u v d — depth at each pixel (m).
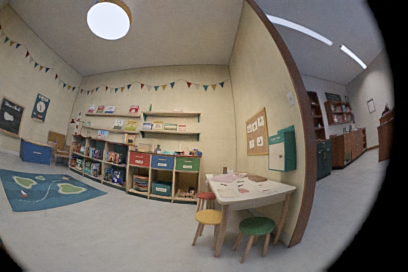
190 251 0.553
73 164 2.272
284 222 0.473
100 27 1.679
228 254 0.454
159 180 2.085
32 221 0.254
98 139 2.411
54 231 0.336
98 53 2.564
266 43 1.021
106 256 0.360
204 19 1.738
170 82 2.852
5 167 0.526
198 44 2.306
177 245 0.636
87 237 0.481
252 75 1.510
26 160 1.233
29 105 1.656
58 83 2.548
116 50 2.520
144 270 0.319
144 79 3.001
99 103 3.000
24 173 0.823
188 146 2.319
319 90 2.099
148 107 2.723
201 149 2.262
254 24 1.182
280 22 1.307
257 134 1.347
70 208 0.778
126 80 3.092
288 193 0.523
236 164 2.051
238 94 2.166
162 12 1.668
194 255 0.501
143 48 2.493
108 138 2.622
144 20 1.818
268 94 1.121
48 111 2.256
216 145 2.241
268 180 0.900
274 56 0.922
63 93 2.764
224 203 0.586
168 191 1.744
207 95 2.607
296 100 0.673
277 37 0.853
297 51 1.768
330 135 1.611
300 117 0.625
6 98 0.976
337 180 0.673
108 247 0.462
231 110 2.417
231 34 1.938
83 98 3.186
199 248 0.585
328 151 1.272
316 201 0.618
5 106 0.959
